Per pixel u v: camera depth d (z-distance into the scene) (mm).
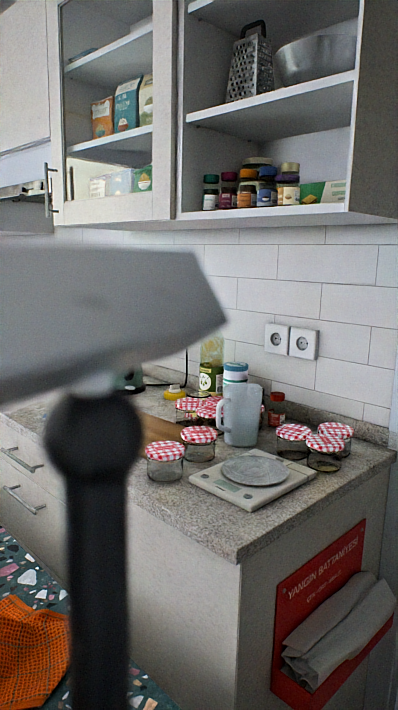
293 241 1343
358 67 829
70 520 127
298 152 1284
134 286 121
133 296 119
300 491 980
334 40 934
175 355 161
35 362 87
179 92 1164
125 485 130
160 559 983
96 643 133
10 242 96
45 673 761
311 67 970
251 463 1048
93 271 111
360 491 1109
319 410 1346
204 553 882
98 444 117
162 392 1662
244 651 867
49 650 800
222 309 151
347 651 946
